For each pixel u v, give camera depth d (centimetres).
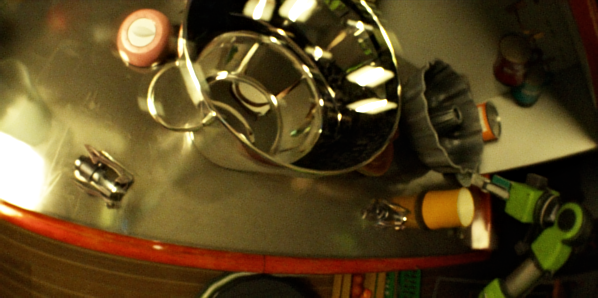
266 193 39.4
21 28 24.5
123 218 29.0
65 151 26.8
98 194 25.7
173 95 35.6
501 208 274.1
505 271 257.8
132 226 29.3
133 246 26.1
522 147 62.8
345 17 29.5
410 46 60.4
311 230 41.6
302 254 39.9
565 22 38.8
